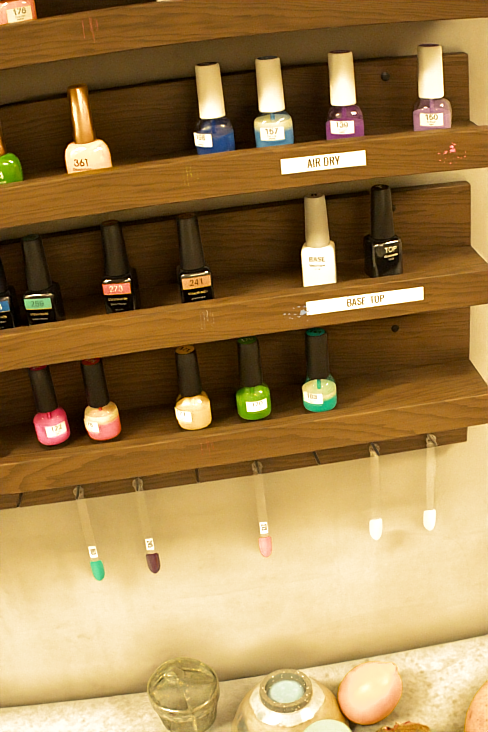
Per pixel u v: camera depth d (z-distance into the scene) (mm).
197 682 919
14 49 581
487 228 795
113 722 967
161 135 710
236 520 912
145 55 689
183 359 744
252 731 895
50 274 754
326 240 719
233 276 773
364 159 648
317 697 906
